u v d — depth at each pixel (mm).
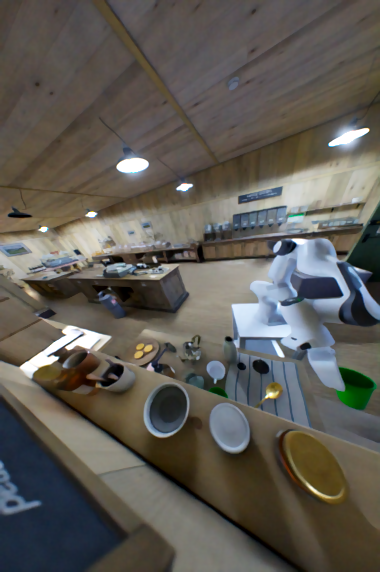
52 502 97
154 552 89
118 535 95
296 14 979
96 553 81
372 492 202
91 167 2346
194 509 189
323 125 2565
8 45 837
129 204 4918
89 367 445
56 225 6686
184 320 2138
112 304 2304
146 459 267
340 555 170
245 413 304
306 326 385
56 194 3127
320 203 3210
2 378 345
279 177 3220
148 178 3359
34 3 717
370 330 1484
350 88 1815
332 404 870
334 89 1772
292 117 2170
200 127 1939
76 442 214
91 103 1286
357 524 184
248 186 3513
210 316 2124
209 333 1815
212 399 337
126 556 80
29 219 4658
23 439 145
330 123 2528
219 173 3525
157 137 1952
